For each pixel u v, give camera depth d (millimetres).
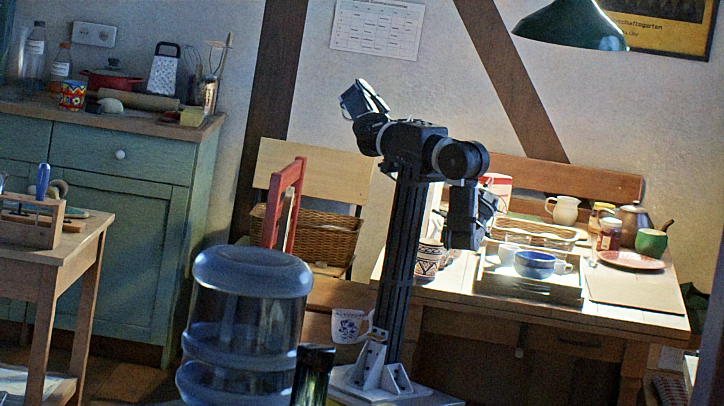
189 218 7096
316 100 7419
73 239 5709
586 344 5754
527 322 5792
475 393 7039
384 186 7425
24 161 7118
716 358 2620
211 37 7443
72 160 7084
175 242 7070
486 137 7349
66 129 7073
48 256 5485
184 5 7442
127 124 7014
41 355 5539
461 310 5733
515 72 7304
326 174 7364
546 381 6999
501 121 7334
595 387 6895
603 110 7278
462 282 5866
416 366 6967
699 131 7241
